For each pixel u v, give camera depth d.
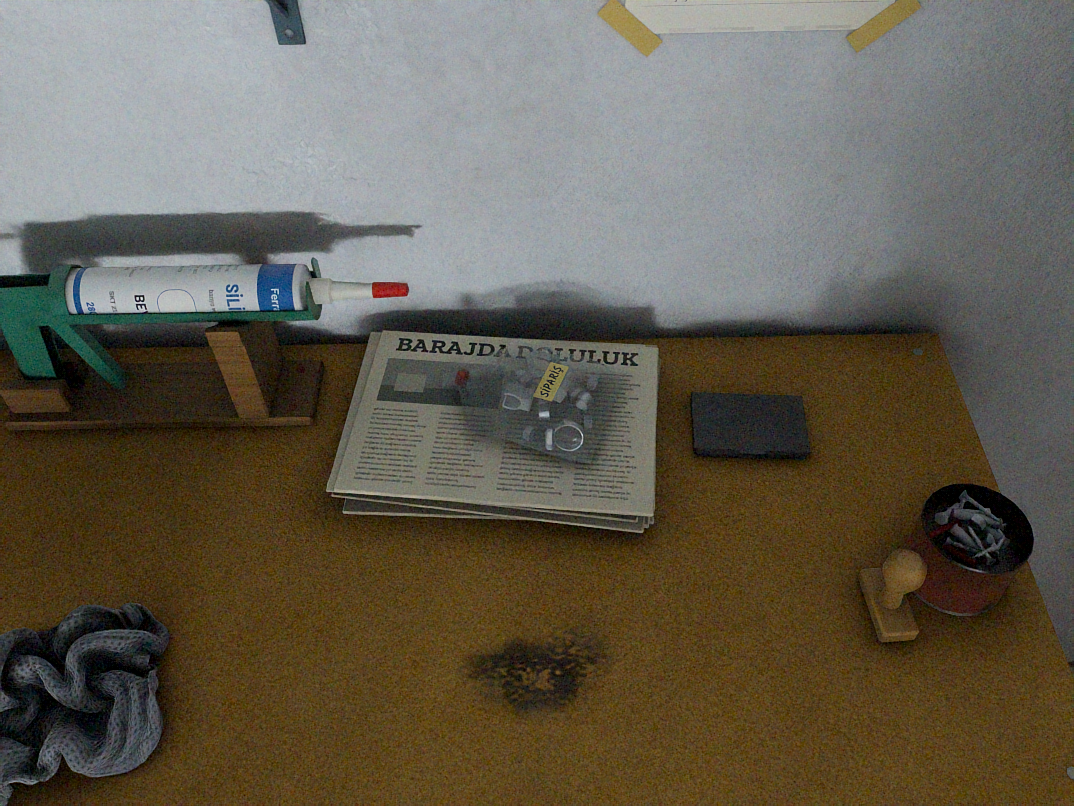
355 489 0.839
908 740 0.719
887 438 0.909
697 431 0.901
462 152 0.846
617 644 0.775
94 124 0.822
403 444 0.871
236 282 0.829
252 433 0.928
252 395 0.898
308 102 0.808
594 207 0.893
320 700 0.749
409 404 0.903
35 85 0.794
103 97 0.803
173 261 0.939
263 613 0.800
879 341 0.994
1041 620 0.782
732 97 0.807
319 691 0.754
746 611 0.793
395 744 0.725
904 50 0.776
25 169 0.856
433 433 0.879
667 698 0.745
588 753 0.718
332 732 0.732
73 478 0.896
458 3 0.743
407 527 0.853
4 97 0.802
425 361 0.939
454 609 0.799
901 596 0.762
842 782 0.700
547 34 0.763
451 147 0.842
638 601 0.800
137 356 1.000
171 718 0.741
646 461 0.853
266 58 0.777
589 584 0.812
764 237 0.921
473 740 0.726
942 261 0.945
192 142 0.836
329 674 0.763
